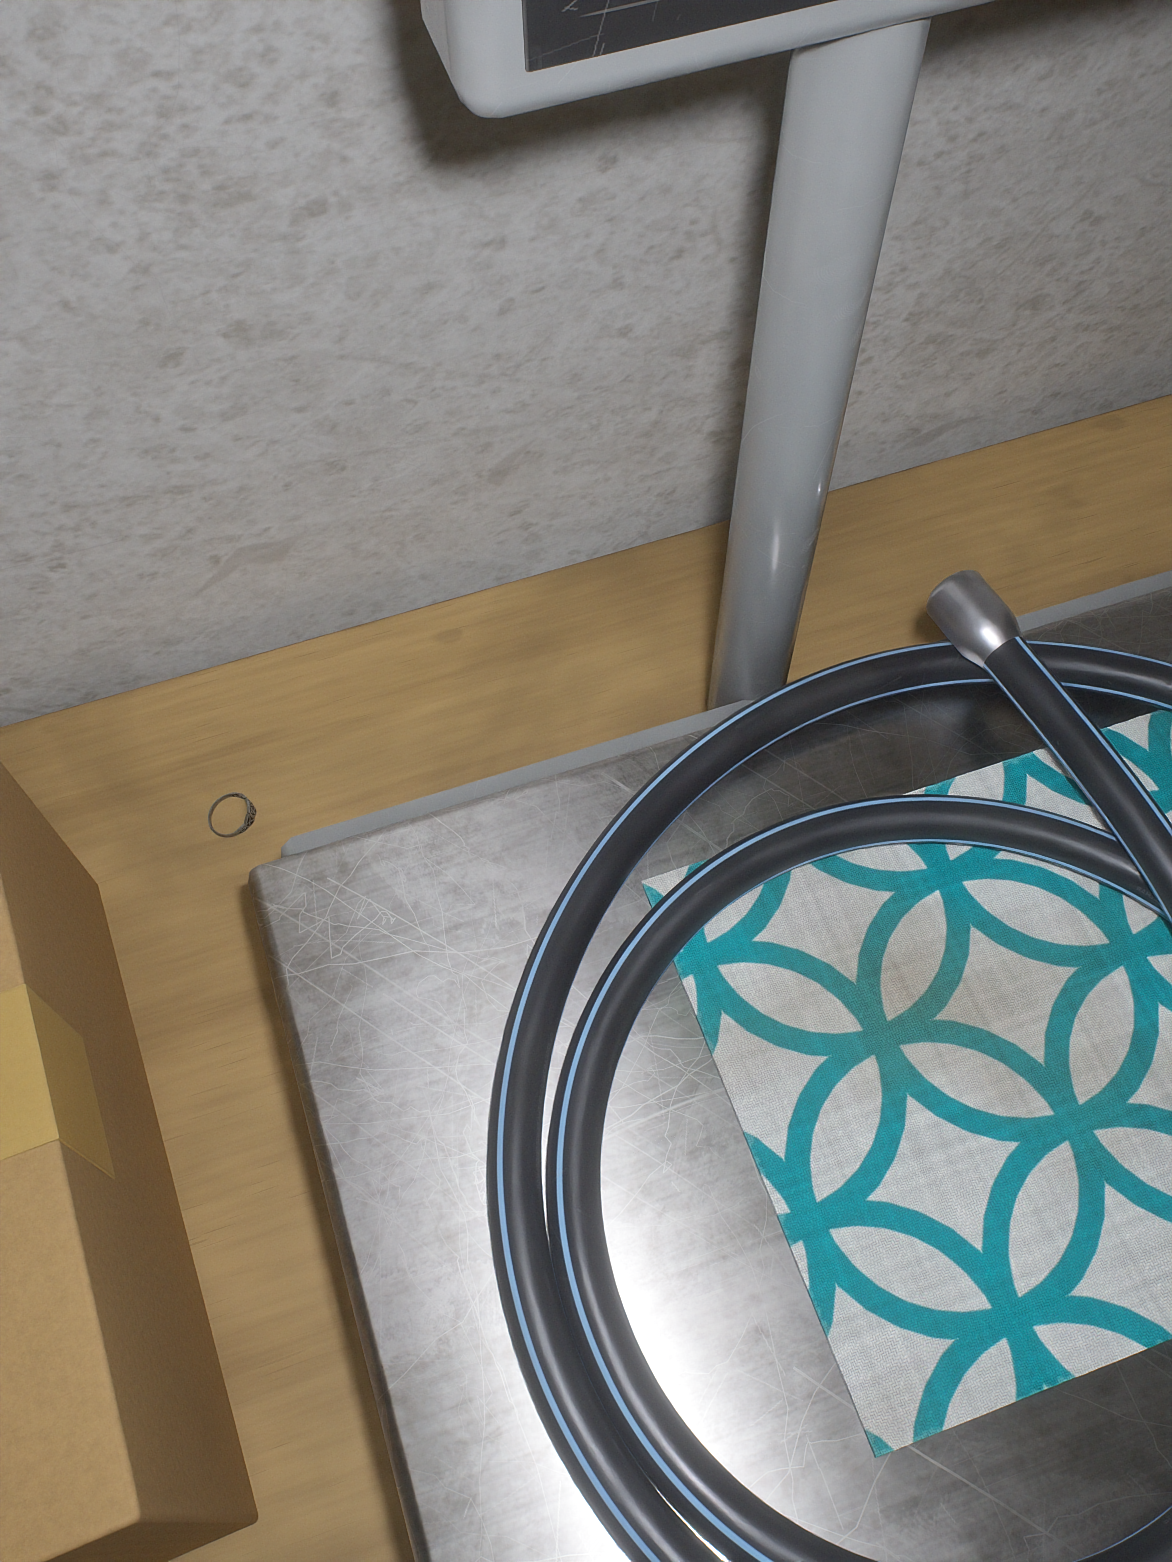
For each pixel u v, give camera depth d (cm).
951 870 44.3
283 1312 48.7
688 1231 39.6
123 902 56.1
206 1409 43.7
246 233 45.4
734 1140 40.7
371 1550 45.2
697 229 51.5
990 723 47.2
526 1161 39.1
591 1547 35.9
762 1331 38.3
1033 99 51.5
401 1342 38.3
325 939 44.0
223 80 40.8
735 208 51.3
